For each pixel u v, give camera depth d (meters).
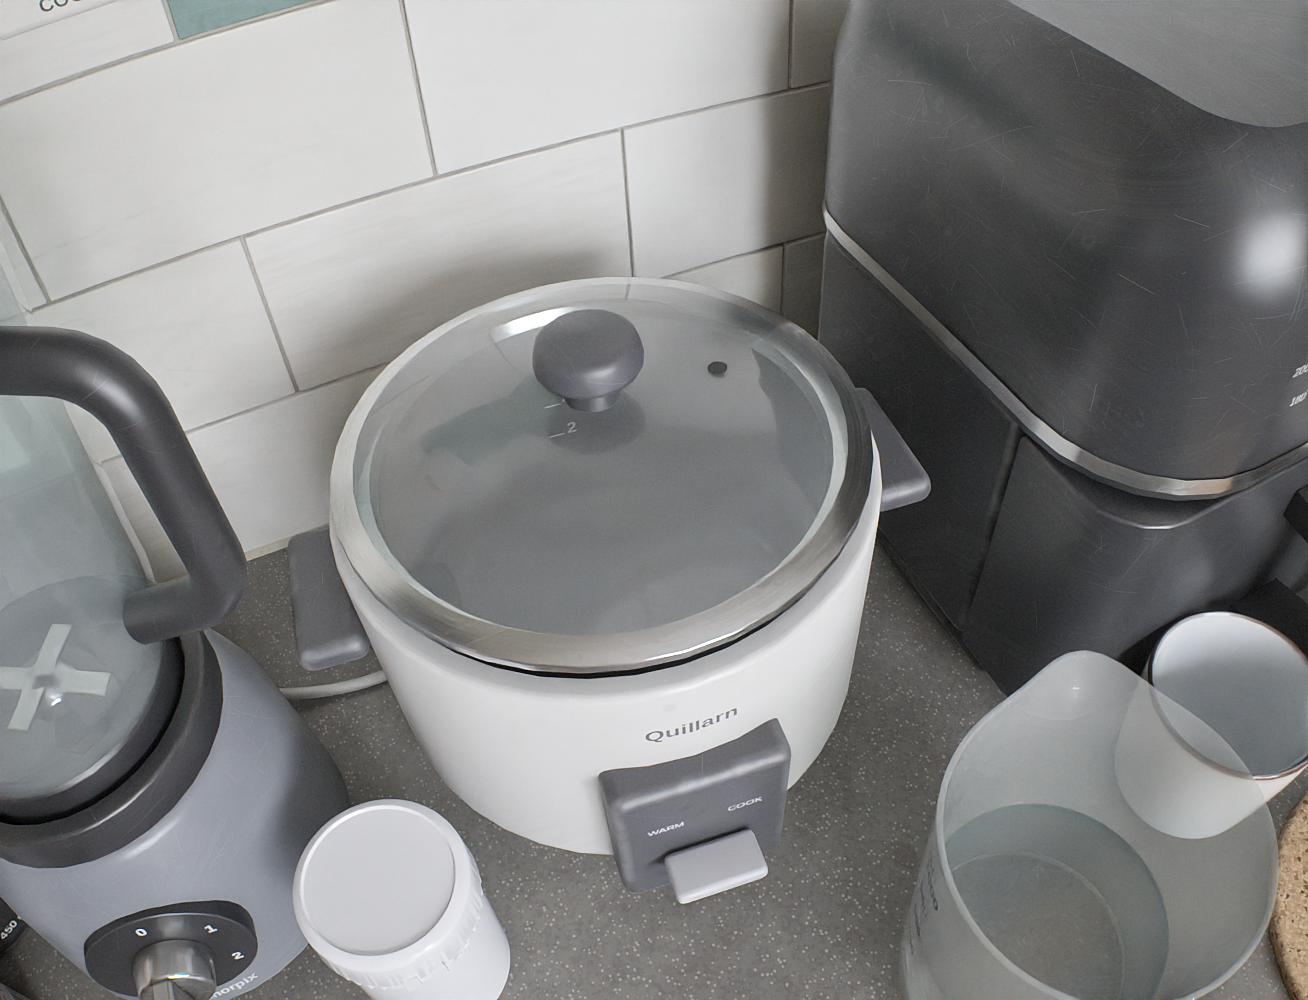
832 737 0.494
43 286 0.432
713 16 0.483
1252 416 0.329
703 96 0.514
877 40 0.398
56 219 0.411
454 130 0.471
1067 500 0.378
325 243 0.482
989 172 0.356
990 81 0.346
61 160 0.395
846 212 0.465
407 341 0.542
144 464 0.241
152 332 0.471
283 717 0.409
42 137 0.384
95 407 0.227
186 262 0.455
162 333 0.474
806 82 0.532
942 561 0.495
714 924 0.432
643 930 0.432
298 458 0.563
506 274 0.540
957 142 0.368
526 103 0.476
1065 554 0.391
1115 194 0.306
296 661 0.542
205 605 0.285
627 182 0.533
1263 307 0.295
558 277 0.556
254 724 0.384
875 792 0.472
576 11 0.453
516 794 0.390
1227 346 0.307
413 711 0.393
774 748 0.363
